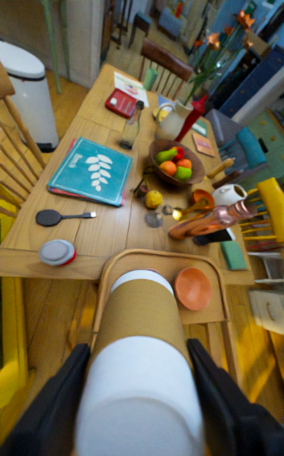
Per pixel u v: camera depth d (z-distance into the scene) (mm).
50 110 1026
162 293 99
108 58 2533
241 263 550
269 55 2106
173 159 590
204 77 487
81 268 345
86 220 400
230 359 365
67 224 375
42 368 728
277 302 1271
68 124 1497
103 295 303
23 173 548
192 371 57
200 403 54
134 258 380
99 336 68
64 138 489
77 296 911
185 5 5669
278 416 1097
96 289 634
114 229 422
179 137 747
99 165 472
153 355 51
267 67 2089
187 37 6094
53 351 768
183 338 69
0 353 590
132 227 449
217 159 900
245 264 556
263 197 768
